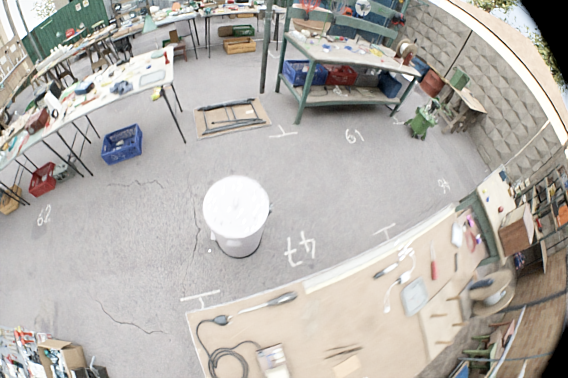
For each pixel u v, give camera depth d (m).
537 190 0.867
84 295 1.160
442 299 0.588
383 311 0.595
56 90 1.047
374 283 0.640
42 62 1.346
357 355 0.529
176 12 1.838
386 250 0.691
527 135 0.968
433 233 0.732
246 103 2.014
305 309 0.602
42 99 0.954
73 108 1.017
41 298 1.052
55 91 1.035
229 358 0.524
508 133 1.433
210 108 1.962
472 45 1.376
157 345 1.091
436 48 2.279
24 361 0.651
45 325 0.952
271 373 0.472
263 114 1.976
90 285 1.203
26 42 1.652
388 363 0.504
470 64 1.684
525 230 0.460
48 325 0.962
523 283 0.995
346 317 0.590
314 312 0.598
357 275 0.653
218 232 0.887
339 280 0.645
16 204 1.354
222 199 0.938
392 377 0.474
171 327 1.159
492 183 0.937
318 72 1.686
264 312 0.595
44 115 0.934
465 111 1.752
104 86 1.110
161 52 1.255
